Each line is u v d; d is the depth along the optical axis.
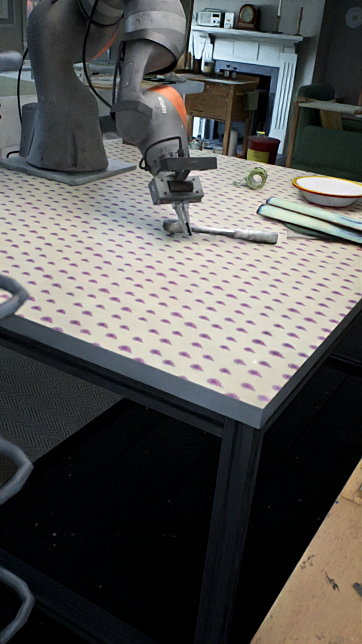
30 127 1.858
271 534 1.768
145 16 1.352
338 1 6.375
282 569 1.660
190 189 1.387
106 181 1.797
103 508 1.803
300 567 0.533
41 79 1.723
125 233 1.402
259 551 1.708
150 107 1.353
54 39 1.656
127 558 1.648
